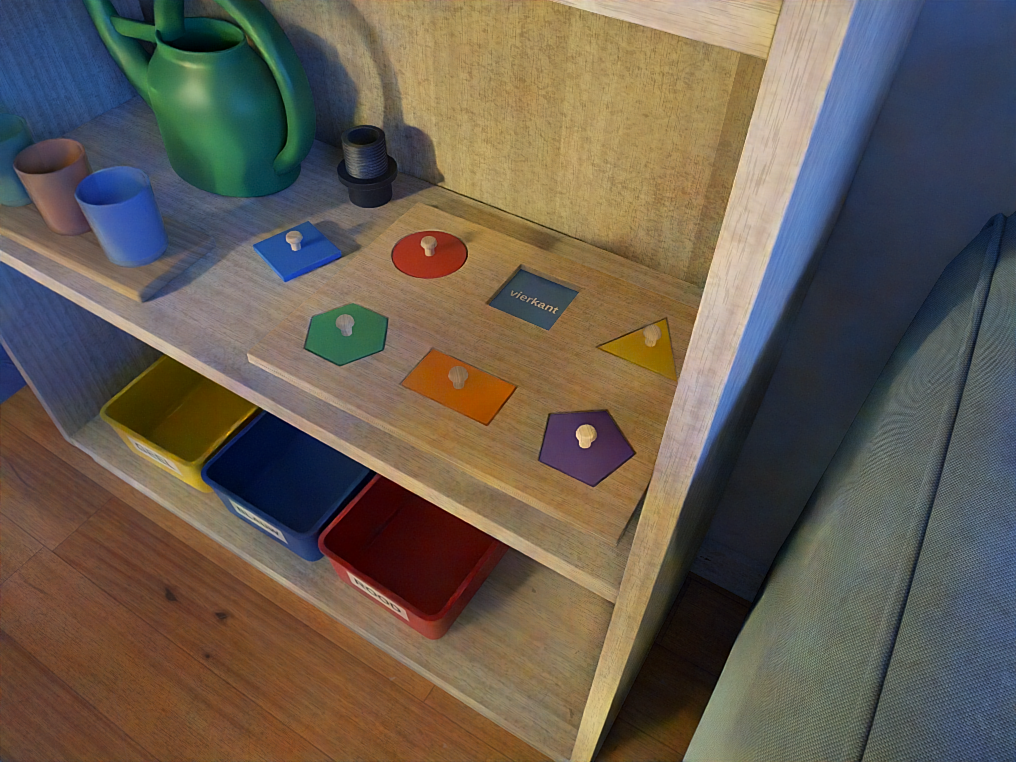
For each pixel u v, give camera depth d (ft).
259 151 2.183
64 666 2.704
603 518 1.547
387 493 2.766
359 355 1.831
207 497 2.890
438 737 2.583
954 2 1.382
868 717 0.761
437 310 1.941
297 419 1.760
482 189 2.281
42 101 2.413
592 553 1.530
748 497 2.601
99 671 2.697
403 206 2.285
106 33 2.258
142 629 2.806
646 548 1.287
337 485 2.926
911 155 1.600
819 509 1.572
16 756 2.497
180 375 3.136
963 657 0.767
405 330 1.890
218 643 2.780
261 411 2.934
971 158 1.540
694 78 1.709
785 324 1.621
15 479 3.227
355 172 2.194
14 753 2.503
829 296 1.929
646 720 2.636
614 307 1.964
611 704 1.828
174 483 2.928
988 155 1.519
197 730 2.575
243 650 2.765
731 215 0.788
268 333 1.873
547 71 1.900
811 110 0.675
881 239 1.757
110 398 3.168
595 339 1.885
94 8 2.221
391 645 2.527
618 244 2.140
